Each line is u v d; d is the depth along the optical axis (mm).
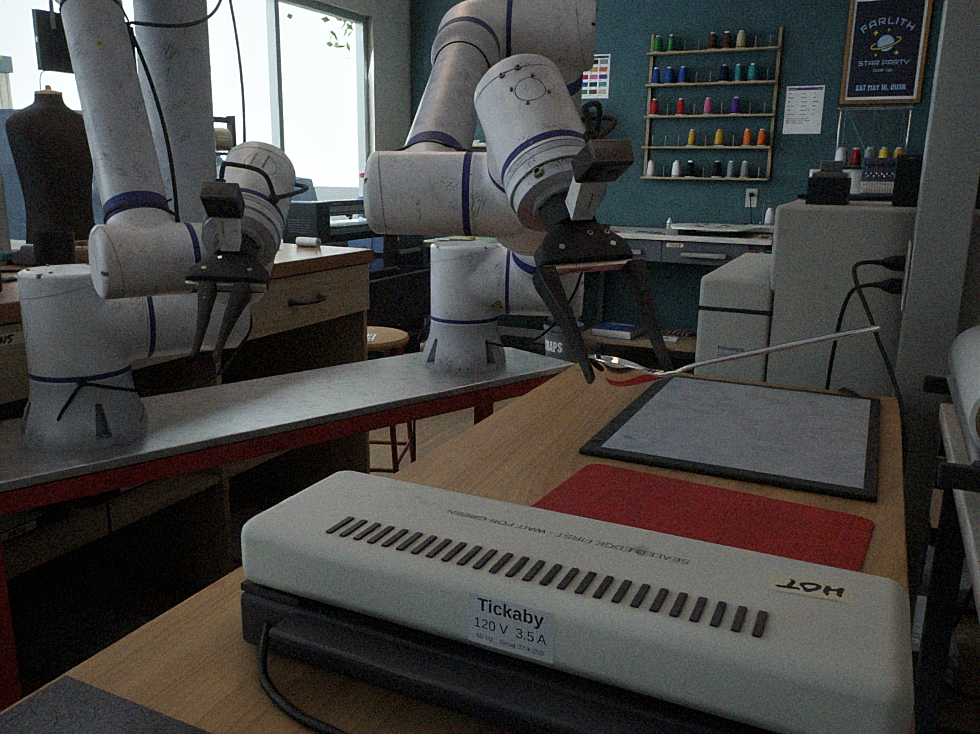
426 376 1832
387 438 3889
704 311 1622
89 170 3414
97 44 1165
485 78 867
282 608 616
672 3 5185
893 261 1393
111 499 1962
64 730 547
